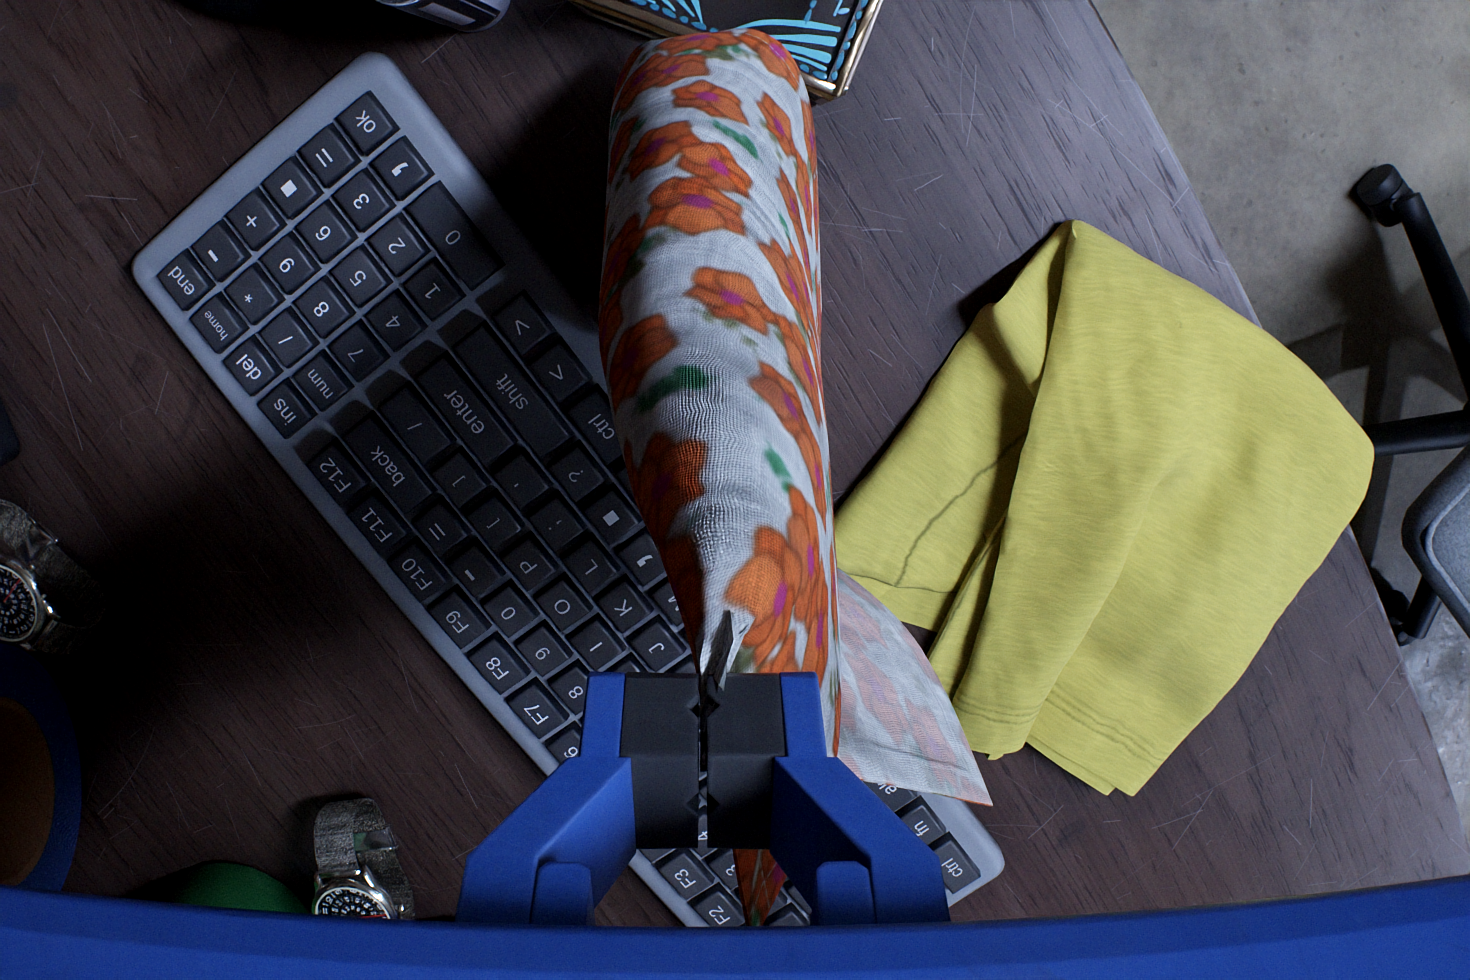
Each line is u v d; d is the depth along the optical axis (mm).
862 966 102
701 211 264
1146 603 452
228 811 520
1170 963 101
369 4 415
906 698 297
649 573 456
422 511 453
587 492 448
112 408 463
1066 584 447
